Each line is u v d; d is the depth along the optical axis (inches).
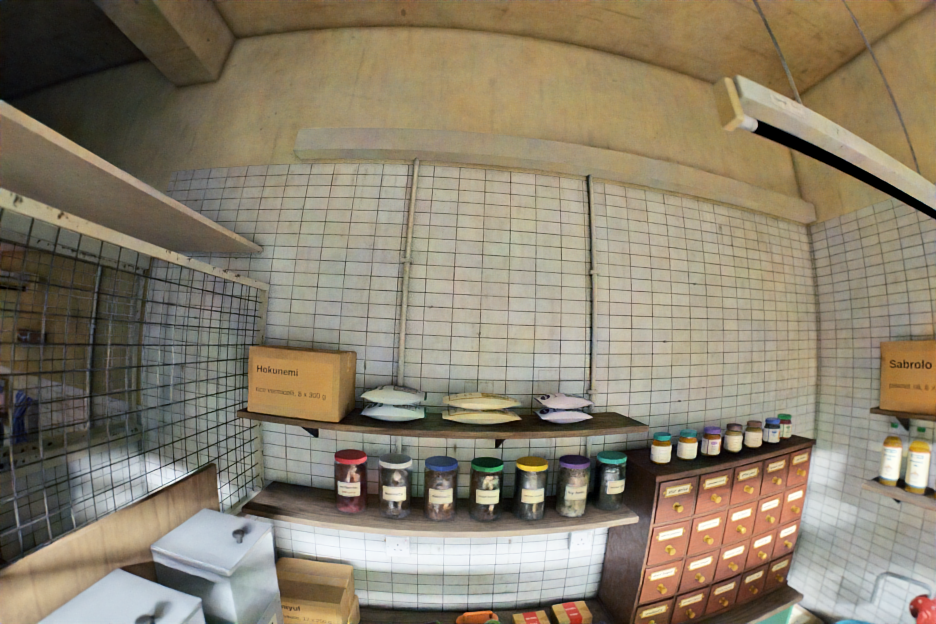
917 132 29.47
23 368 37.38
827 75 44.52
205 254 44.81
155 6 29.32
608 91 54.79
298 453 42.61
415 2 47.52
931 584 20.43
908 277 33.65
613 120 53.91
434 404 45.34
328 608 29.58
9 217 19.15
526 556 43.33
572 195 51.07
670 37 49.18
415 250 47.81
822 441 47.86
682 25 45.70
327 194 47.73
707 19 42.79
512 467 45.07
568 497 37.81
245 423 42.33
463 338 46.84
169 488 20.34
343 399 37.34
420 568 41.79
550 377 47.19
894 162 19.45
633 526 38.09
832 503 41.79
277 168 47.56
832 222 49.51
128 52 44.79
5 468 17.07
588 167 48.88
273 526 40.29
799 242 55.45
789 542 34.80
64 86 45.32
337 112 49.61
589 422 40.52
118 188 20.70
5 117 9.17
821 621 33.38
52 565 8.93
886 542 29.16
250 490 40.97
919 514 25.60
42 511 20.29
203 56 42.66
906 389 29.22
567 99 53.58
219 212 45.83
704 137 55.82
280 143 48.12
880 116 35.53
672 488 35.28
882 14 27.47
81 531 11.53
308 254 46.37
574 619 35.86
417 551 42.16
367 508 37.84
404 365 45.67
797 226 55.95
